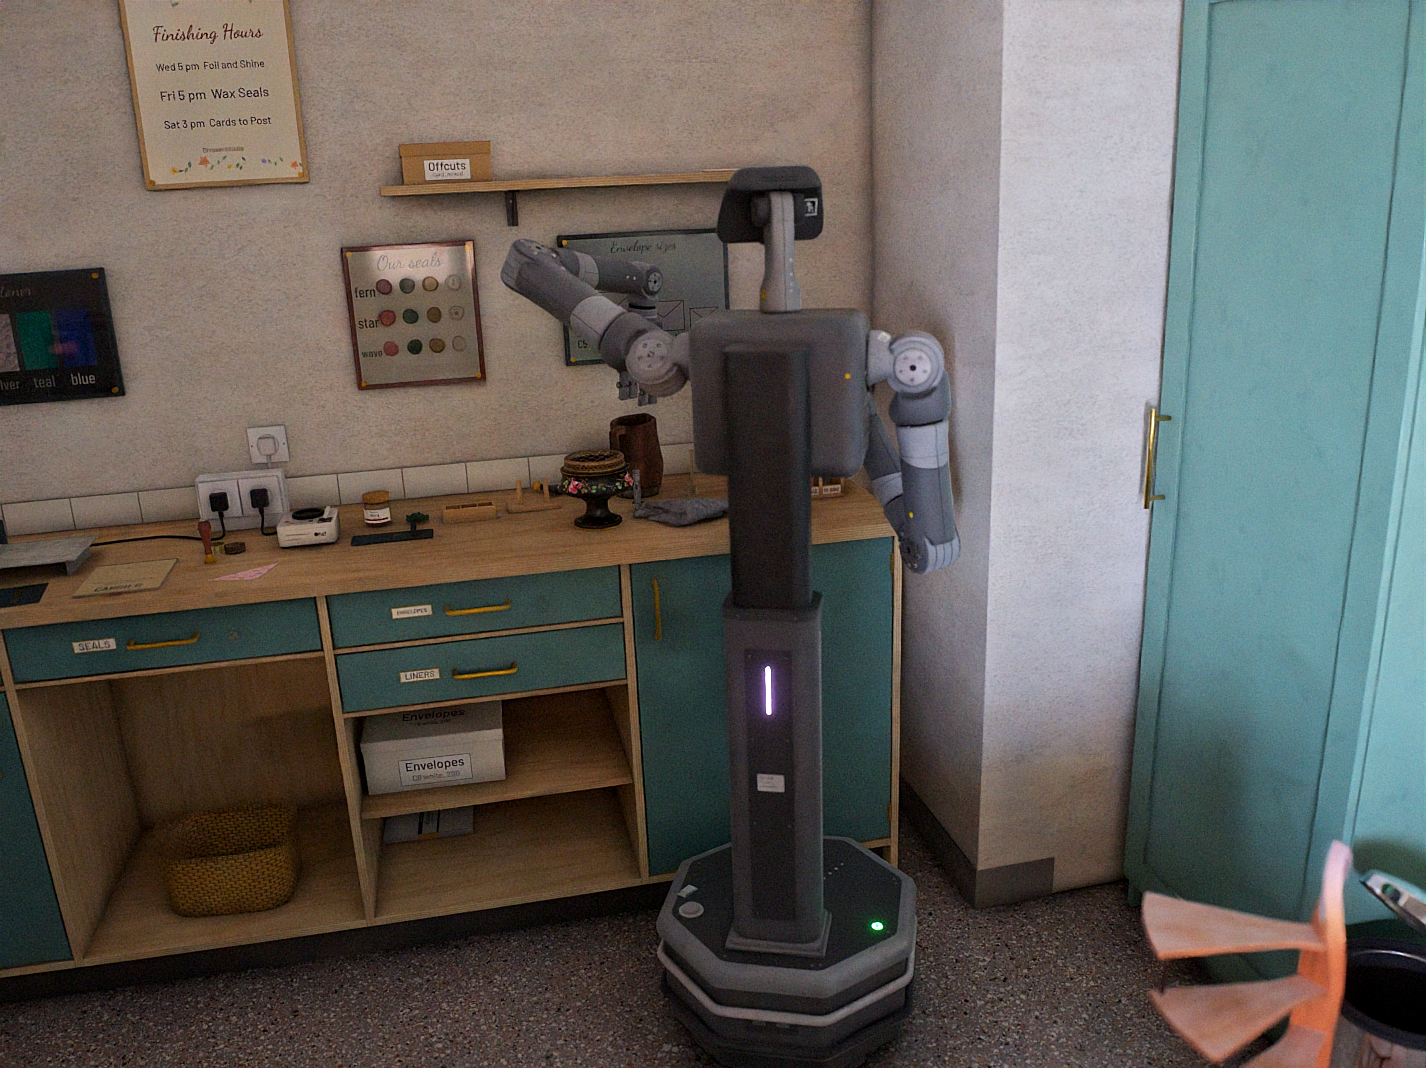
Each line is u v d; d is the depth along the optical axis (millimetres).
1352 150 1700
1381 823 1867
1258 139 1903
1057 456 2329
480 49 2521
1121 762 2582
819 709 1975
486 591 2307
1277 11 1820
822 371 1880
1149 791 2431
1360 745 1810
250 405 2624
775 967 2043
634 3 2563
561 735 2726
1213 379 2095
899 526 2082
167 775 2812
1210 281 2073
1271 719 2026
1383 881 1717
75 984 2400
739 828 2031
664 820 2542
